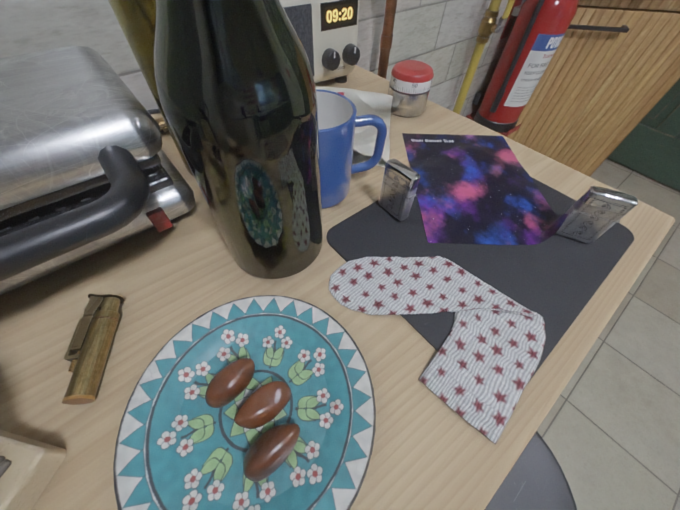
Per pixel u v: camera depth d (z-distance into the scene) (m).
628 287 0.255
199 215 0.297
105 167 0.194
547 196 0.324
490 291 0.236
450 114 0.441
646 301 1.101
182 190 0.263
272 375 0.196
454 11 0.710
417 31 0.674
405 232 0.286
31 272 0.220
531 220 0.299
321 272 0.257
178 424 0.176
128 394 0.193
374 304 0.234
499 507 0.390
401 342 0.219
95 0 0.331
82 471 0.168
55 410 0.187
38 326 0.221
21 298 0.235
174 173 0.273
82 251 0.235
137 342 0.215
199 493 0.156
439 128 0.415
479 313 0.230
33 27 0.315
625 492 0.750
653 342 1.001
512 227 0.292
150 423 0.170
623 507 0.731
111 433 0.180
